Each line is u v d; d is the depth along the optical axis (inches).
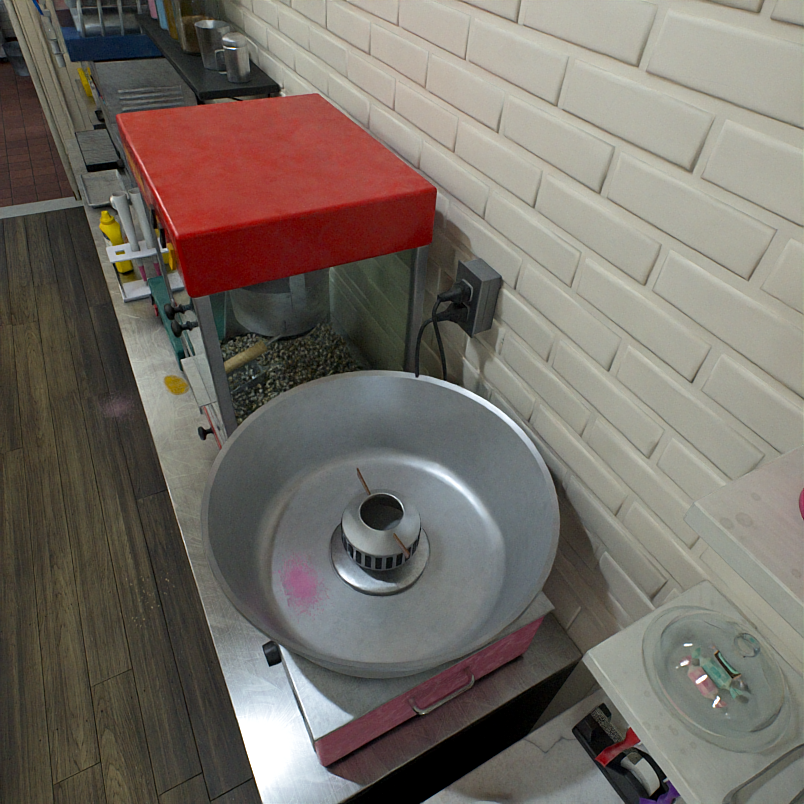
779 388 22.20
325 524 38.47
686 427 26.55
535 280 33.20
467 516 39.53
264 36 61.24
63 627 75.38
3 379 108.02
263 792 33.86
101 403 104.89
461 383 45.40
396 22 38.06
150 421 54.56
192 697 70.11
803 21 17.77
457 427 39.97
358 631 33.37
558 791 34.34
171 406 56.12
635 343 28.04
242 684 38.11
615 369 29.78
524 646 38.65
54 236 146.10
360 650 32.59
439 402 39.84
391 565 34.08
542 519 33.07
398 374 39.65
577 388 32.66
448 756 40.95
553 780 34.74
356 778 34.61
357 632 33.32
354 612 34.18
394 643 32.98
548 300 32.64
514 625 34.24
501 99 31.17
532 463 35.17
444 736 36.50
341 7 44.31
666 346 26.23
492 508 39.12
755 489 17.62
